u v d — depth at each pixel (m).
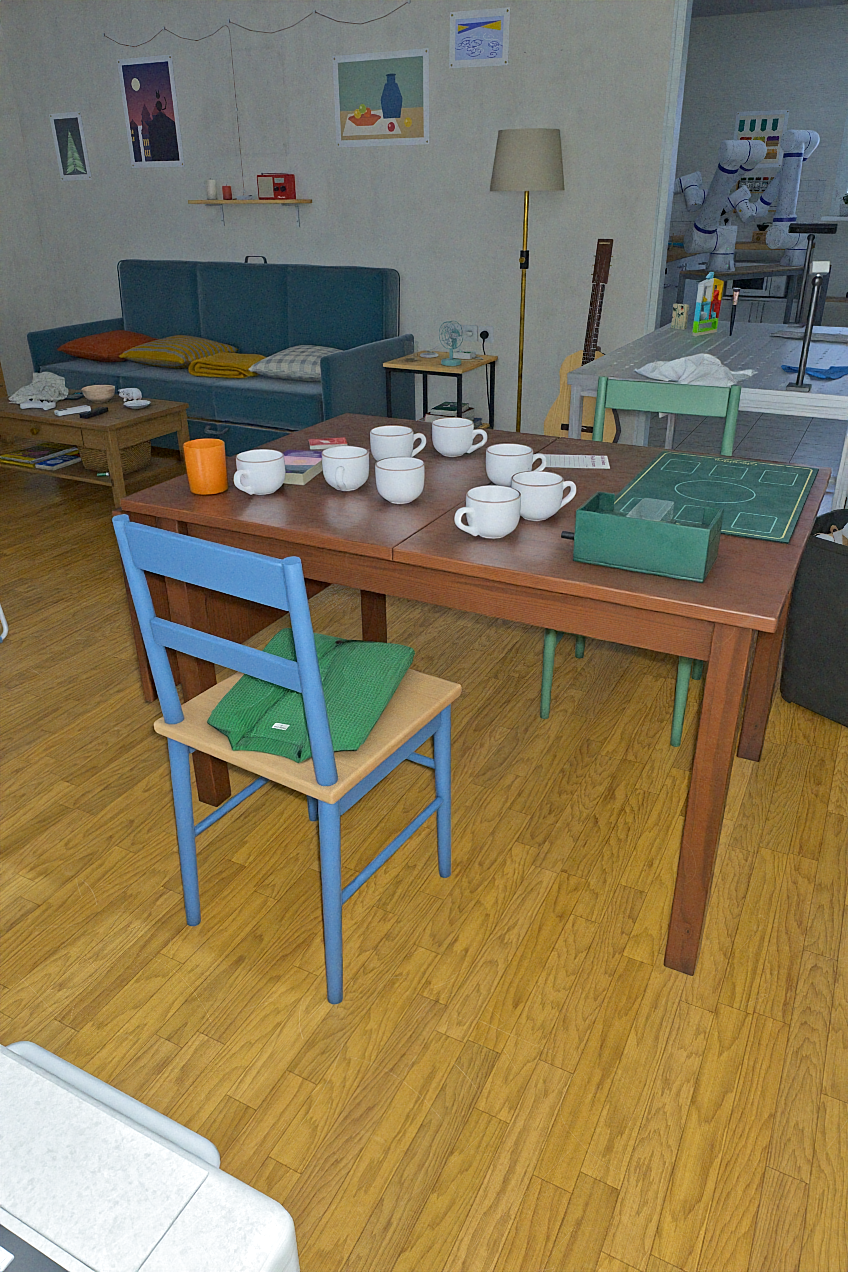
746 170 5.619
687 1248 1.190
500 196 4.285
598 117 3.953
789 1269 1.166
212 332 5.081
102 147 5.223
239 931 1.707
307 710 1.301
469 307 4.579
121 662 2.694
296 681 1.294
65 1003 1.558
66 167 5.398
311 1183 1.271
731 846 1.918
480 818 2.010
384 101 4.358
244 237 5.025
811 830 1.964
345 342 4.711
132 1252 0.535
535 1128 1.344
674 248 6.560
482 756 2.231
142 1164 0.583
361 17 4.251
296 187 4.756
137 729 2.356
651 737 2.303
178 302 5.121
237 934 1.700
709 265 6.077
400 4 4.147
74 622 2.950
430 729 1.630
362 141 4.488
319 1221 1.224
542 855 1.897
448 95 4.210
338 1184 1.270
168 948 1.670
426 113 4.288
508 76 4.056
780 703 2.451
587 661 2.679
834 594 2.228
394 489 1.682
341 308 4.657
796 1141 1.322
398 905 1.767
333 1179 1.276
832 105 6.757
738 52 6.896
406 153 4.412
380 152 4.470
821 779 2.134
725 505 1.683
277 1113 1.369
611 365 2.740
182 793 1.595
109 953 1.660
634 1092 1.396
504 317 4.514
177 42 4.740
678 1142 1.322
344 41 4.333
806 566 2.267
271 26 4.470
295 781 1.390
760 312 7.153
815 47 6.664
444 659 2.697
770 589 1.334
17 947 1.675
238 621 2.191
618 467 1.930
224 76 4.693
